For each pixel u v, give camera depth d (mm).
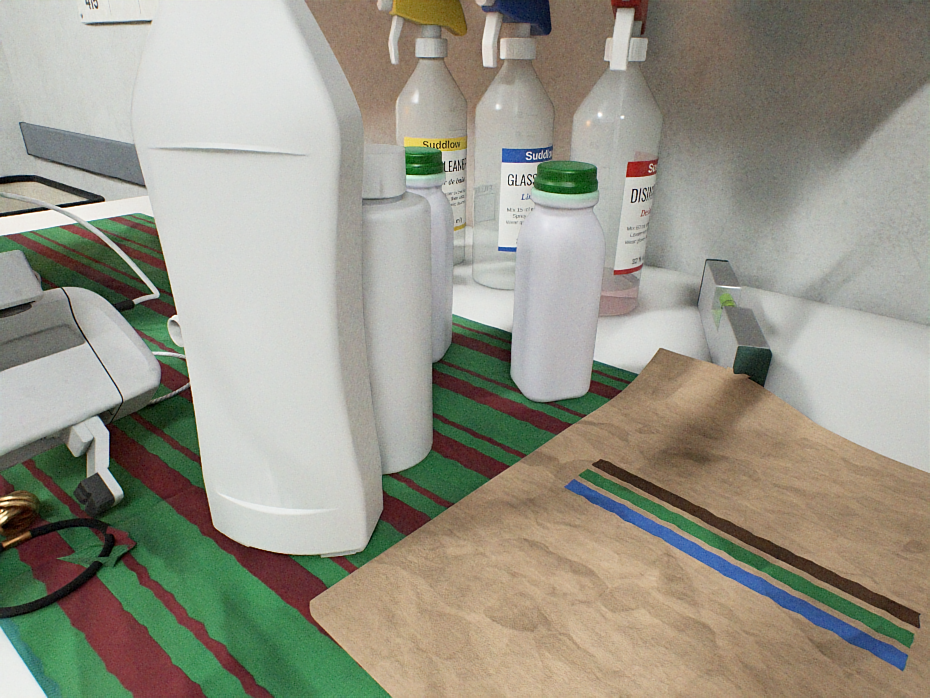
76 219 390
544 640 268
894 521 343
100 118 1628
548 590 294
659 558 314
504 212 637
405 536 327
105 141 1611
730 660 262
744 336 446
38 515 337
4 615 273
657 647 267
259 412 274
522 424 428
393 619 277
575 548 319
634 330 582
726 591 296
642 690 249
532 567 307
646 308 634
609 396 466
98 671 253
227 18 210
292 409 271
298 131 221
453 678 251
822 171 637
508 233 645
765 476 378
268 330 255
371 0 933
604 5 720
